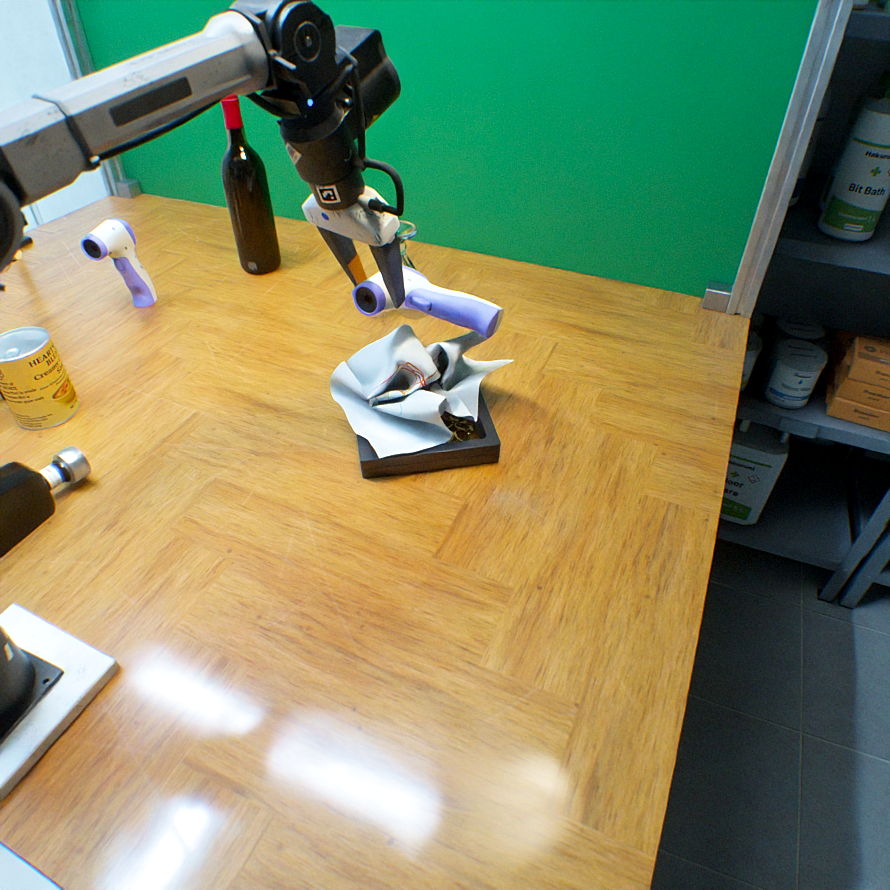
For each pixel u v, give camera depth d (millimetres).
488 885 425
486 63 986
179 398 855
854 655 1395
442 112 1065
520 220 1127
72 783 474
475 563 641
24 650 540
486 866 435
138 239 1272
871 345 1199
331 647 568
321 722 515
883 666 1372
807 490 1604
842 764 1211
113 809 460
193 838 447
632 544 659
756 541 1484
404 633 580
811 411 1273
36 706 506
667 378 889
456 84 1026
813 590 1534
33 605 599
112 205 1427
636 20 865
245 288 1100
